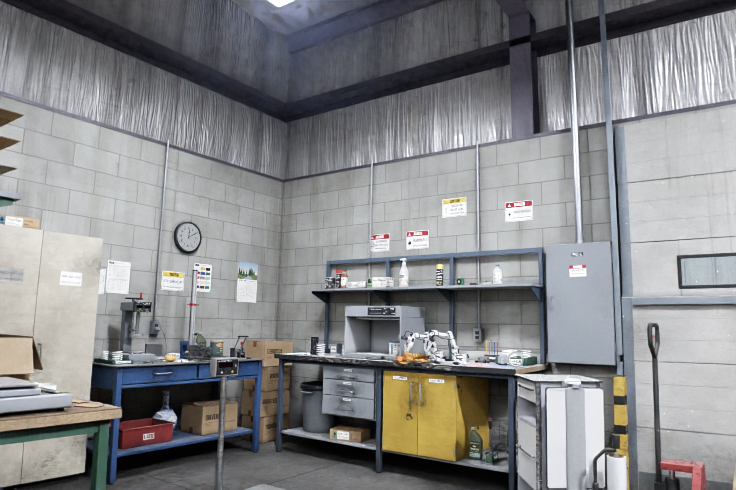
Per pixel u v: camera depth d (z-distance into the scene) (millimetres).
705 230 3903
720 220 3856
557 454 3152
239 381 5807
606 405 4198
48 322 3826
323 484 4077
